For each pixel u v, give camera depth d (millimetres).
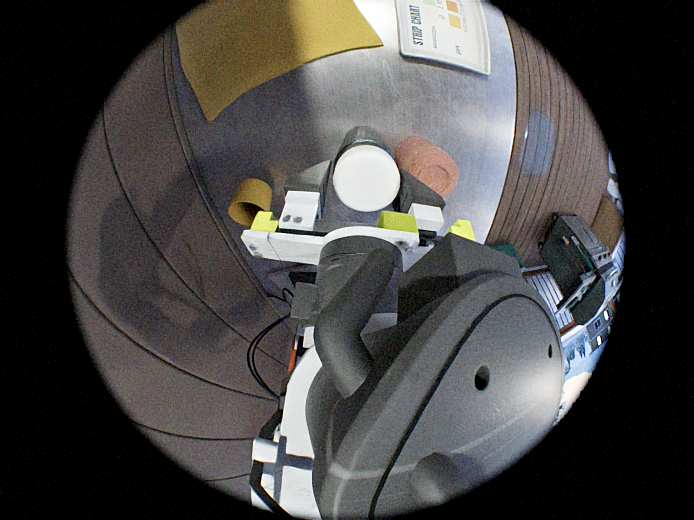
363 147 151
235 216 303
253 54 161
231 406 287
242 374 372
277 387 521
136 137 133
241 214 316
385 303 86
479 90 175
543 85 446
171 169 228
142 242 177
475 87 173
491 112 193
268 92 211
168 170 221
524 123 735
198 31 96
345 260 98
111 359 67
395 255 106
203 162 287
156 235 207
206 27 96
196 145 261
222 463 143
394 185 156
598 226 855
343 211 351
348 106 228
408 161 203
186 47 113
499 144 225
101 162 77
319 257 121
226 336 355
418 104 214
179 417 138
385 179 153
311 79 200
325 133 258
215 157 282
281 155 284
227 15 91
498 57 120
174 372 183
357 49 166
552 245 1139
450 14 90
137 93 93
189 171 274
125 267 141
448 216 337
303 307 95
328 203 341
